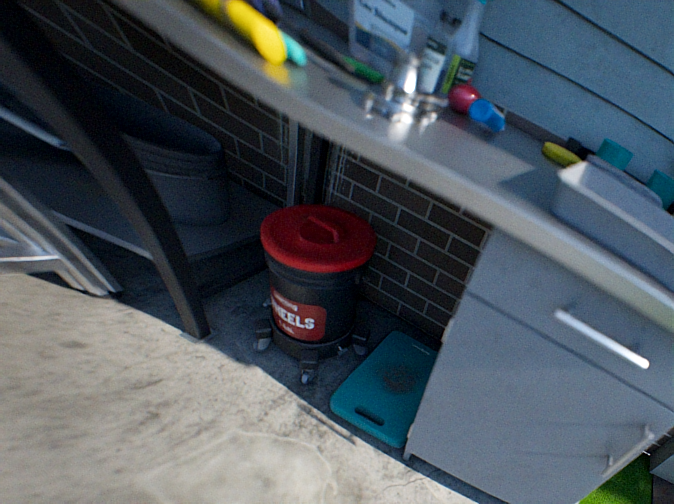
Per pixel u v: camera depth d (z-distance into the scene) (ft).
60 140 2.494
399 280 4.307
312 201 3.586
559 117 2.920
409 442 3.084
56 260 2.569
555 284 1.911
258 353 3.238
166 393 2.569
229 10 1.410
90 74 3.508
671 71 2.502
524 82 2.781
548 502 3.175
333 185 3.672
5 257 2.453
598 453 2.633
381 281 4.369
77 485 2.099
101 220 2.708
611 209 1.605
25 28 1.714
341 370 3.684
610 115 2.842
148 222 2.193
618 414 2.365
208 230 3.126
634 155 3.004
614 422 2.415
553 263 1.843
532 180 2.000
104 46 3.313
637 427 2.401
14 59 1.729
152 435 2.362
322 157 3.296
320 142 3.150
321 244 2.738
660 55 2.438
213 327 3.129
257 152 3.568
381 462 3.264
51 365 2.440
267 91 1.412
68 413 2.296
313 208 2.992
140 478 2.196
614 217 1.644
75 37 3.342
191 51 1.398
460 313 2.145
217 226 3.216
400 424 3.517
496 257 1.884
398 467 3.323
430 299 4.385
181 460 2.339
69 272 2.690
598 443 2.569
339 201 3.787
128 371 2.563
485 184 1.615
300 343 3.136
